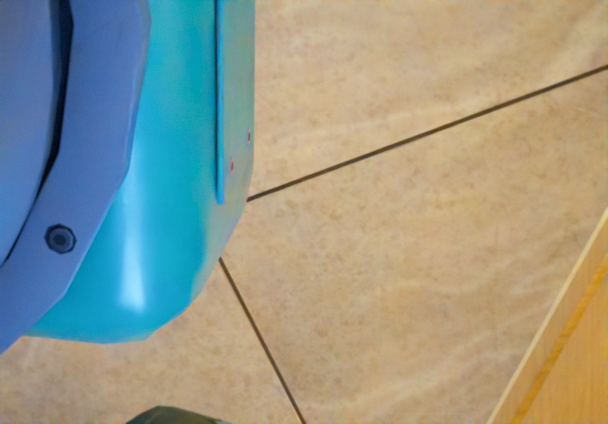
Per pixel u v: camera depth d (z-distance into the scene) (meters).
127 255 0.326
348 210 1.270
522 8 1.188
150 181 0.322
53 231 0.323
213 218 0.344
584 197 1.235
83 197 0.319
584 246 1.250
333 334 1.313
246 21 0.351
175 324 1.333
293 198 1.274
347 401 1.334
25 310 0.331
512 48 1.200
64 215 0.321
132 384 1.361
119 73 0.308
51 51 0.296
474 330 1.291
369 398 1.329
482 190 1.246
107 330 0.336
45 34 0.291
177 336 1.337
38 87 0.290
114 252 0.326
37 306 0.330
